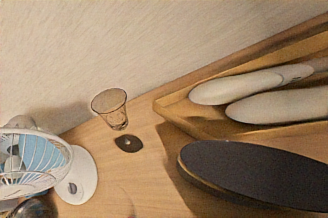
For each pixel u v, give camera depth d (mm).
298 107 194
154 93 353
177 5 226
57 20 217
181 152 192
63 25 223
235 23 263
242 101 221
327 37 235
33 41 239
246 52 293
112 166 322
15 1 199
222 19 254
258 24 272
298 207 143
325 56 228
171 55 290
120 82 334
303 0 258
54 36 234
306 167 150
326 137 207
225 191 169
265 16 264
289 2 256
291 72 225
